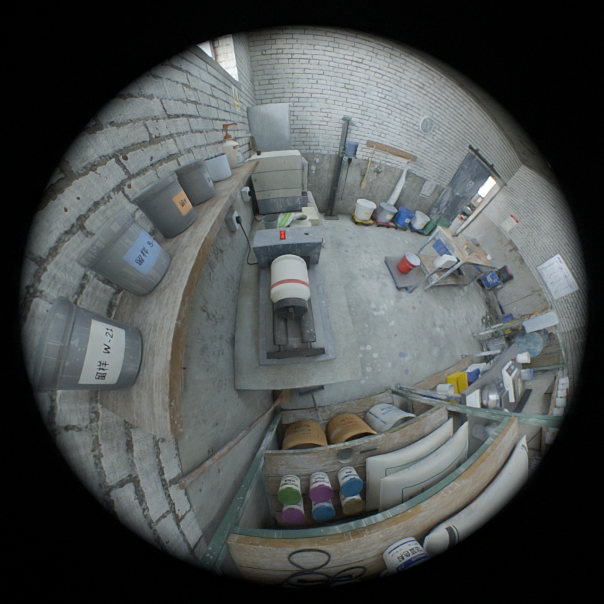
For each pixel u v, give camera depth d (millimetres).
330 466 422
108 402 63
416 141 946
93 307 81
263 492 399
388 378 1273
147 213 123
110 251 64
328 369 577
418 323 1542
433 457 267
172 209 146
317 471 410
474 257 1047
